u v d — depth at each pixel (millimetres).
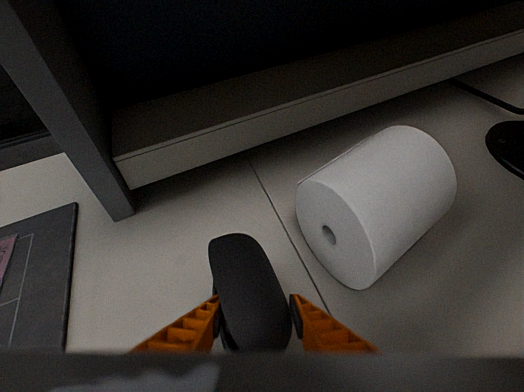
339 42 285
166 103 230
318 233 166
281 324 108
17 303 168
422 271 176
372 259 128
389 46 287
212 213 213
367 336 152
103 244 198
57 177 246
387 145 154
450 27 315
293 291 170
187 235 200
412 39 297
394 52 278
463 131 267
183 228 204
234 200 220
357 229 129
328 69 259
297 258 185
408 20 307
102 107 211
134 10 192
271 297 113
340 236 145
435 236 192
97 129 181
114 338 156
